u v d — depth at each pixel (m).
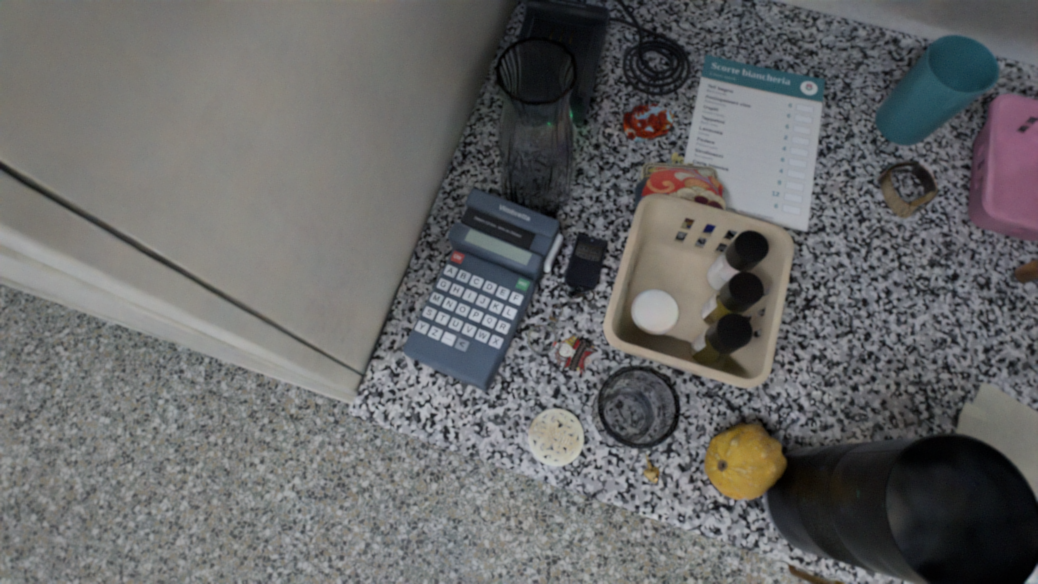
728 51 0.706
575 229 0.637
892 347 0.590
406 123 0.512
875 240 0.627
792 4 0.655
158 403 1.487
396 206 0.549
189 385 1.500
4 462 1.448
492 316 0.578
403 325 0.608
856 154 0.659
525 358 0.594
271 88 0.313
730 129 0.672
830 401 0.575
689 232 0.591
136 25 0.221
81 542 1.386
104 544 1.384
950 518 0.431
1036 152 0.652
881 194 0.643
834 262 0.620
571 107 0.647
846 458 0.431
